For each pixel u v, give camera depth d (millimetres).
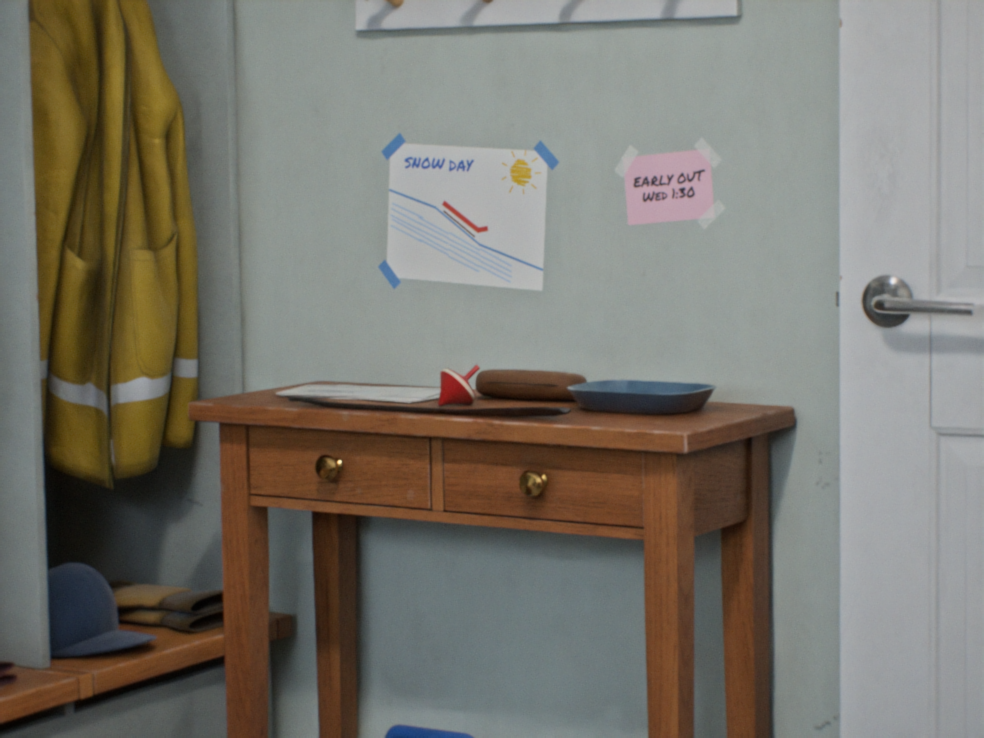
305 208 3619
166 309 3485
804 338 3211
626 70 3314
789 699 3271
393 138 3525
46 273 3396
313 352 3635
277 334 3668
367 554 3617
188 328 3541
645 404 3124
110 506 3815
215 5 3617
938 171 2941
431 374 3528
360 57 3542
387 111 3526
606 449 3059
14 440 3321
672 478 3009
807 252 3198
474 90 3445
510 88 3413
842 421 3014
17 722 3367
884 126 2957
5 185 3288
